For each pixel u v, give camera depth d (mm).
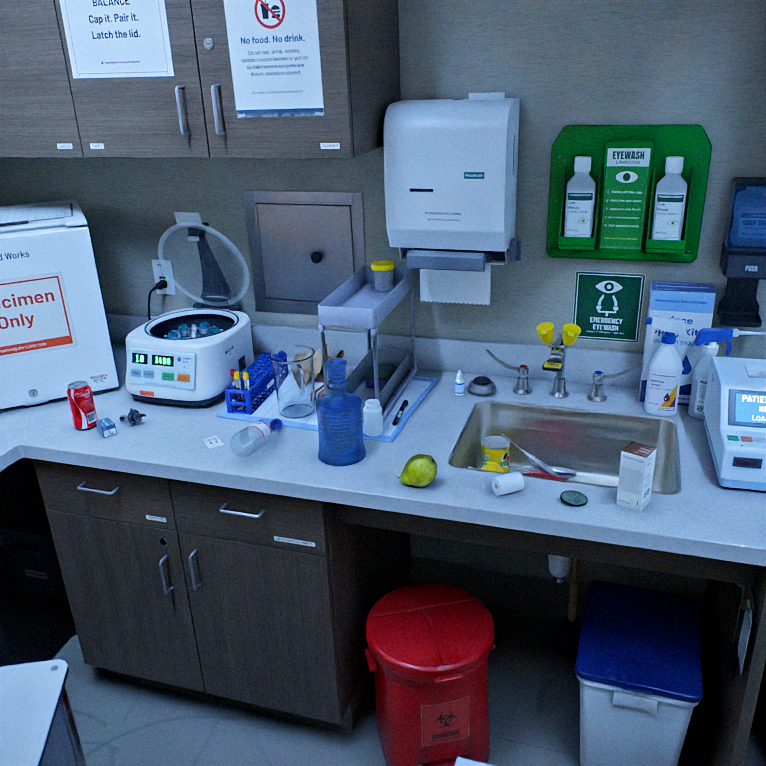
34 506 2756
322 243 2264
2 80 1920
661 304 1929
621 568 2393
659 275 2007
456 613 1992
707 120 1831
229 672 2102
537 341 2182
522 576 2516
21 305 2042
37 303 2057
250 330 2267
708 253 1948
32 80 1894
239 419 2033
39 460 2000
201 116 1794
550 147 1964
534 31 1869
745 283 1938
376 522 1833
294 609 1929
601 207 1956
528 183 2016
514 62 1911
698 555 1491
